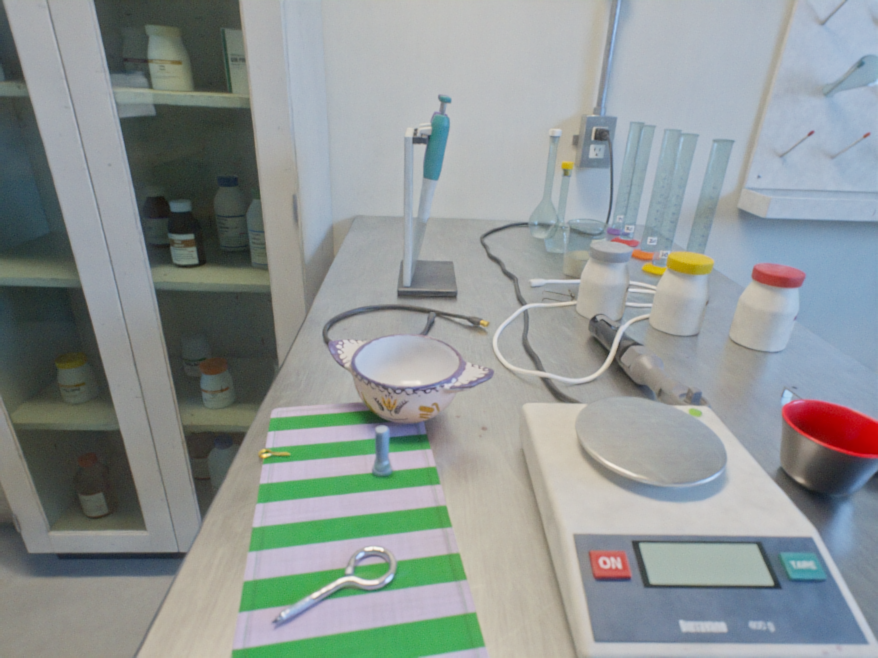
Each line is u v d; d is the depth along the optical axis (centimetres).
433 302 85.1
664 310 77.0
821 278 148.7
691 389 54.1
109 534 131.4
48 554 145.1
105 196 96.8
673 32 121.6
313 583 37.1
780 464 51.5
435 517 43.1
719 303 89.8
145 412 116.8
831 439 50.9
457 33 120.3
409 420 52.0
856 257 146.4
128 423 117.8
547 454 44.0
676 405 54.4
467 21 119.3
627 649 31.7
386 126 128.1
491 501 45.3
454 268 100.9
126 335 108.7
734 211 139.8
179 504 128.0
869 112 128.9
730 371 68.2
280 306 107.0
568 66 123.9
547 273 100.4
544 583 38.1
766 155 132.4
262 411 55.9
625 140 131.3
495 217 138.4
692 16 120.4
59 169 94.6
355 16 118.3
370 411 56.3
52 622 127.8
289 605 35.5
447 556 39.6
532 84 125.2
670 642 32.1
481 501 45.2
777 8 120.3
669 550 35.9
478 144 130.5
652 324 79.6
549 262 106.7
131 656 121.1
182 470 123.7
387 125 128.0
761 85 127.0
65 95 89.7
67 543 132.1
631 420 46.1
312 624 34.3
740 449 45.7
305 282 107.1
